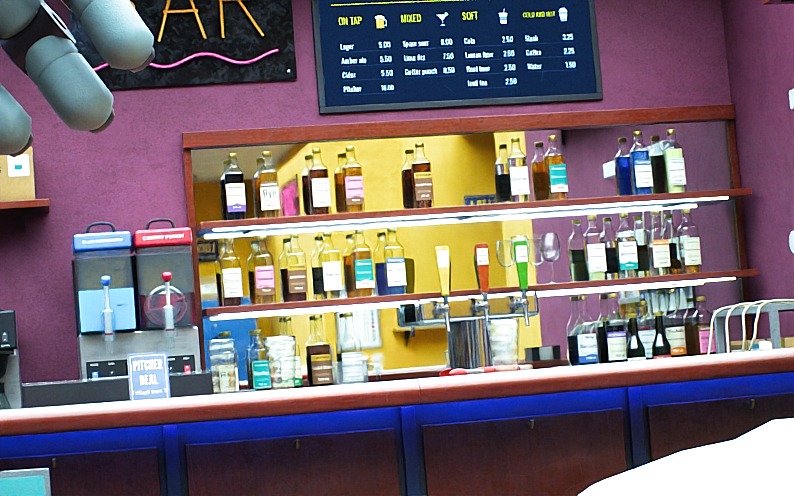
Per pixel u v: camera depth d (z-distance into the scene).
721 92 7.703
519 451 5.026
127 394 4.926
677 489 0.315
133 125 7.249
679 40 7.686
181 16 7.300
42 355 7.118
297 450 4.917
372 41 7.440
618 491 0.329
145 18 7.274
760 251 7.501
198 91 7.305
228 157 7.193
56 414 4.522
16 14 0.468
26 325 7.115
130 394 4.702
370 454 4.951
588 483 5.054
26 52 0.471
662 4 7.685
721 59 7.714
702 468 0.318
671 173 7.482
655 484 0.324
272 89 7.360
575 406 5.074
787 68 7.102
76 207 7.184
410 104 7.442
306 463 4.918
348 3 7.434
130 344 6.787
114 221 7.207
